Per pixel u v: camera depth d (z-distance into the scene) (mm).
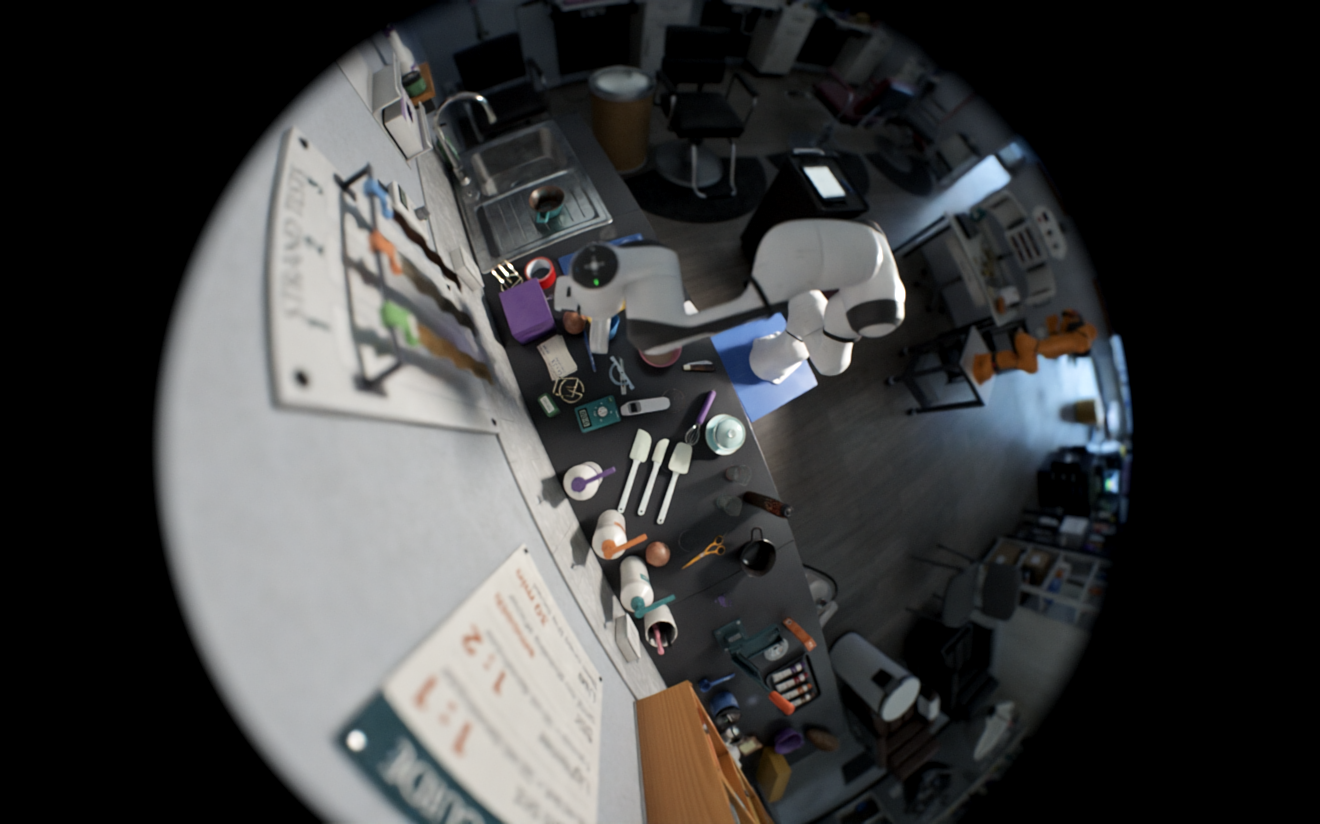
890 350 2021
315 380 163
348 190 227
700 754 380
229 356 98
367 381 222
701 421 923
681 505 943
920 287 2073
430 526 274
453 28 942
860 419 1984
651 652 932
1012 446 2191
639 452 924
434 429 357
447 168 882
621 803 281
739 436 882
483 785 145
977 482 2116
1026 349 959
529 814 156
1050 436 2312
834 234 328
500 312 903
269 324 127
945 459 2069
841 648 1867
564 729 289
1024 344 961
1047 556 1485
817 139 1863
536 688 293
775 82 2007
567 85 1827
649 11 1150
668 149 1863
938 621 1705
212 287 82
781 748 932
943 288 1900
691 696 524
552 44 1399
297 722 70
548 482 789
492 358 731
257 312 122
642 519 933
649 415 938
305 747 65
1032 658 1645
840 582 1965
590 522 921
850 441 1975
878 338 2011
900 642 2028
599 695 433
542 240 912
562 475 916
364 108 289
